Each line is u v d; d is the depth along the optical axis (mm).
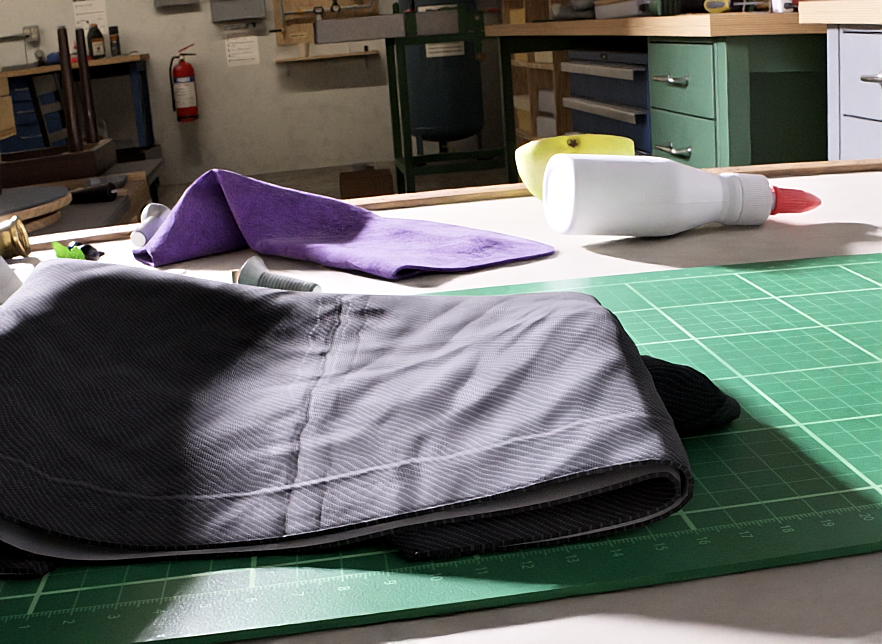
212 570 270
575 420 292
